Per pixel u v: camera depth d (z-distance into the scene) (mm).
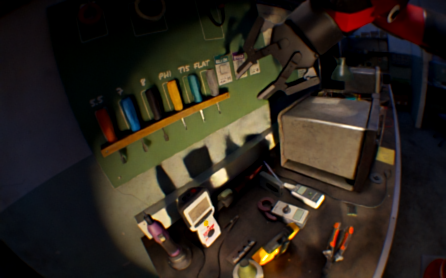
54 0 234
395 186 444
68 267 384
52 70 306
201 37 568
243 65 259
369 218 401
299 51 208
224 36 630
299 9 168
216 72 647
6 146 237
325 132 547
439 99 1604
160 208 576
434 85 1442
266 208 572
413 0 1169
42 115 313
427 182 964
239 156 775
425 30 105
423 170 1115
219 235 543
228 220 595
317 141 590
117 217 516
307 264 366
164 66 512
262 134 909
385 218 367
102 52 380
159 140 559
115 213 510
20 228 263
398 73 2368
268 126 970
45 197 339
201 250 496
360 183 477
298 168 728
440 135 1237
